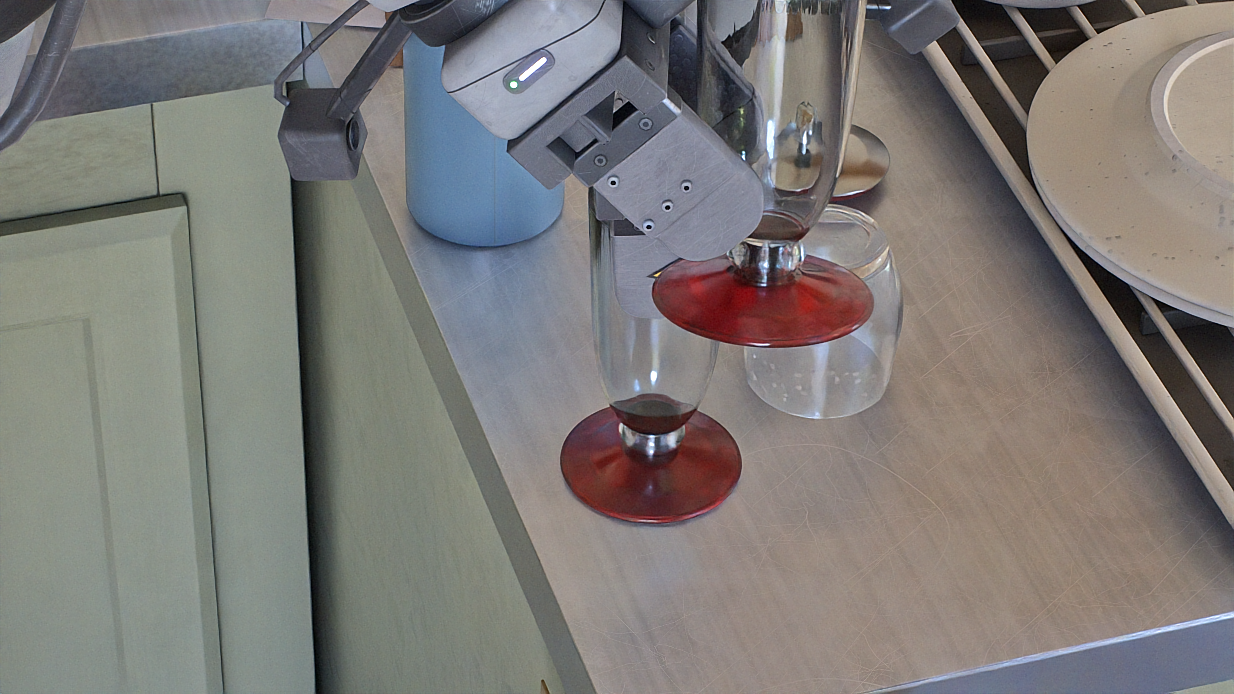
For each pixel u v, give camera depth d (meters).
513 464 1.342
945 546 1.309
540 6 0.992
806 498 1.330
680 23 1.075
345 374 1.722
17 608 1.822
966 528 1.318
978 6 1.598
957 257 1.458
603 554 1.301
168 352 1.732
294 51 1.611
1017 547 1.310
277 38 1.603
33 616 1.830
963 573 1.297
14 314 1.684
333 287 1.710
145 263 1.690
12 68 0.679
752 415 1.370
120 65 1.584
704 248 1.054
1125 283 1.429
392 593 1.702
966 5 1.599
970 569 1.299
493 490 1.358
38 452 1.756
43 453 1.758
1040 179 1.445
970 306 1.431
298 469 1.842
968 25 1.585
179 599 1.847
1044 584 1.293
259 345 1.776
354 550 1.797
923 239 1.468
